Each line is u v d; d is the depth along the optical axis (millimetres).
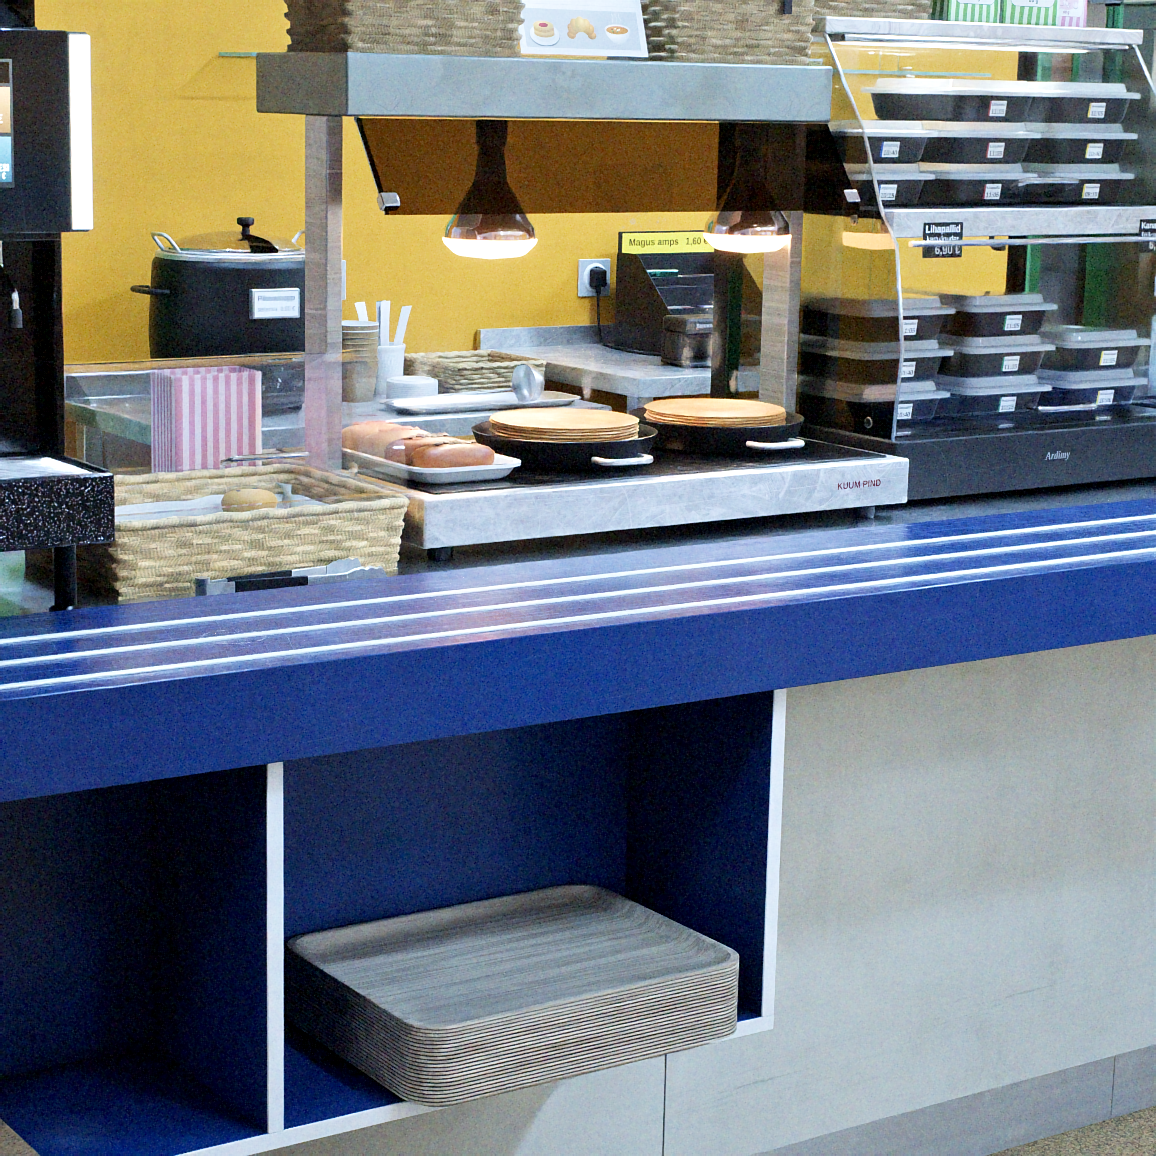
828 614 2786
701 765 2929
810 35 3492
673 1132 3205
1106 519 3349
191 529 2813
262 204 5135
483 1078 2597
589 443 3205
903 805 3333
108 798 2669
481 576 2866
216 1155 2497
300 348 4753
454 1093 2579
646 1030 2708
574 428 3224
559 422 3267
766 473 3290
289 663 2416
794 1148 3328
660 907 3027
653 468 3265
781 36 3456
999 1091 3532
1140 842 3610
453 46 3175
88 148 2563
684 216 5736
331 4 3113
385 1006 2612
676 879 2993
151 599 2798
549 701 2592
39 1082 2643
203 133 5034
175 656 2435
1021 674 3415
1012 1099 3550
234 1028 2570
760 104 3426
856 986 3342
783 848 3227
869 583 2863
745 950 2890
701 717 2921
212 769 2384
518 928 2902
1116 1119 3675
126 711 2323
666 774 2991
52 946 2663
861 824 3296
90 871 2672
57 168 2550
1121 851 3591
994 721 3401
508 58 3191
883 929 3352
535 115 3227
